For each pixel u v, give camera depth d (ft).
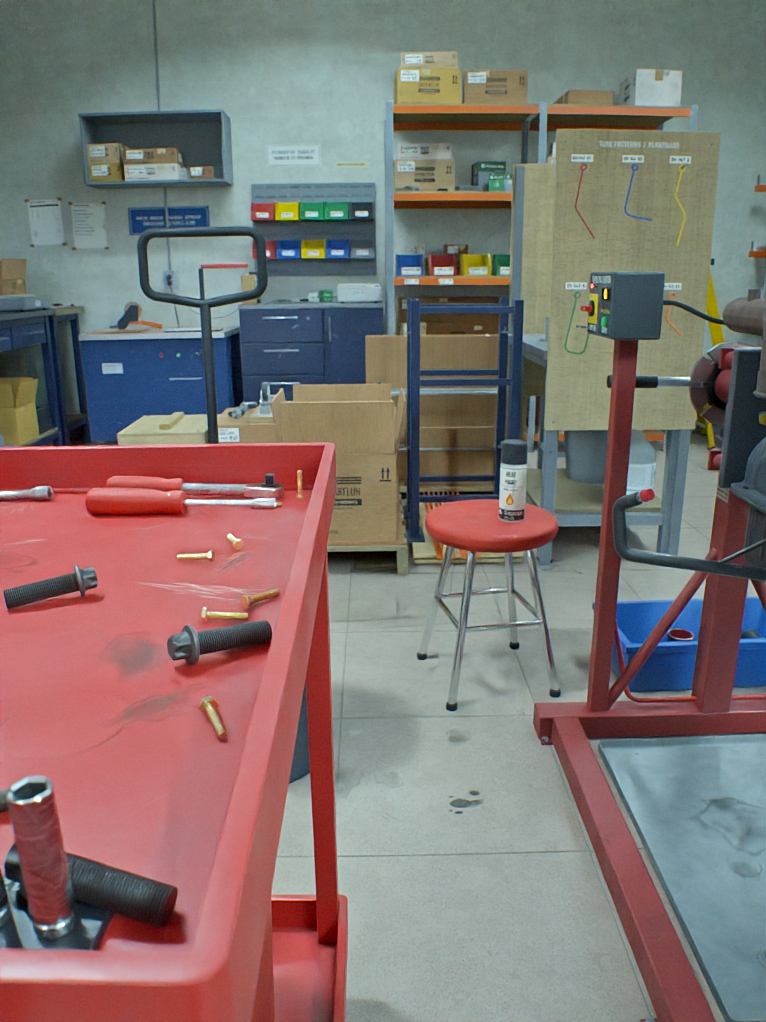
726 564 4.152
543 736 5.982
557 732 5.769
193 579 2.159
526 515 6.565
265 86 15.440
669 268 8.607
